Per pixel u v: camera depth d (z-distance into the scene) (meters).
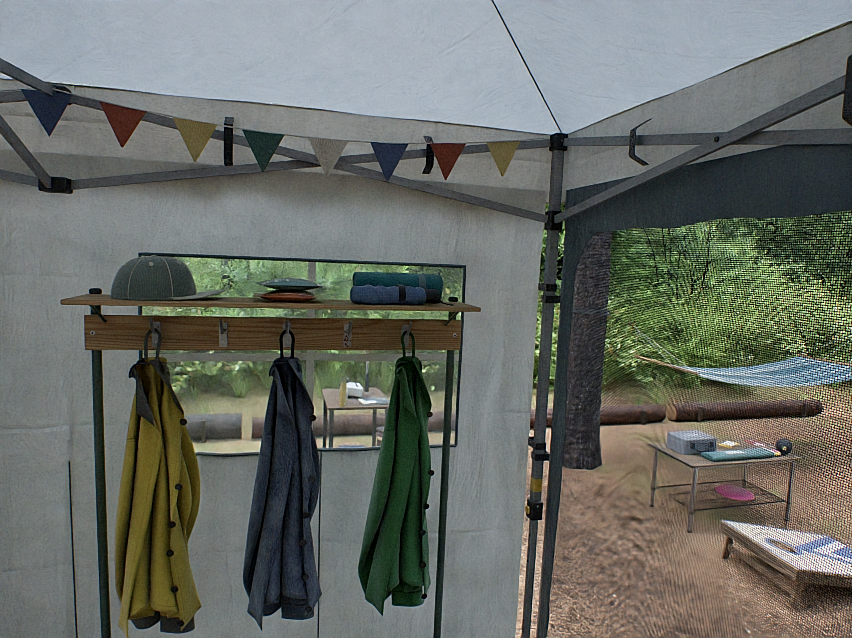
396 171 1.807
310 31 1.376
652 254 1.478
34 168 1.394
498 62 1.567
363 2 1.309
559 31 1.333
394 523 1.569
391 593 1.741
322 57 1.467
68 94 1.467
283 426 1.481
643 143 1.459
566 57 1.436
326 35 1.395
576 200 1.837
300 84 1.572
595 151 1.747
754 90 1.155
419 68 1.550
